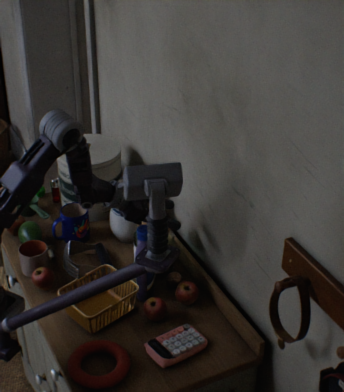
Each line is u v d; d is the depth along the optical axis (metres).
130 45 1.925
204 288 1.776
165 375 1.533
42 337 1.840
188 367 1.554
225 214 1.634
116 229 1.922
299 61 1.201
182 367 1.554
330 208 1.228
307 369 1.450
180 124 1.744
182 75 1.660
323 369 1.287
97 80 2.272
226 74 1.458
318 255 1.303
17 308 1.465
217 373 1.539
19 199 1.351
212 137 1.595
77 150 1.401
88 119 3.494
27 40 3.121
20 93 3.506
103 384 1.478
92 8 2.129
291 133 1.284
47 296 1.760
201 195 1.735
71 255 1.910
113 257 1.904
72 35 3.200
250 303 1.629
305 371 1.460
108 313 1.630
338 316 1.256
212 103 1.552
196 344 1.583
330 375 1.234
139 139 2.047
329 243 1.258
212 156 1.621
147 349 1.570
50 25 3.135
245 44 1.355
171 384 1.510
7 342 1.373
